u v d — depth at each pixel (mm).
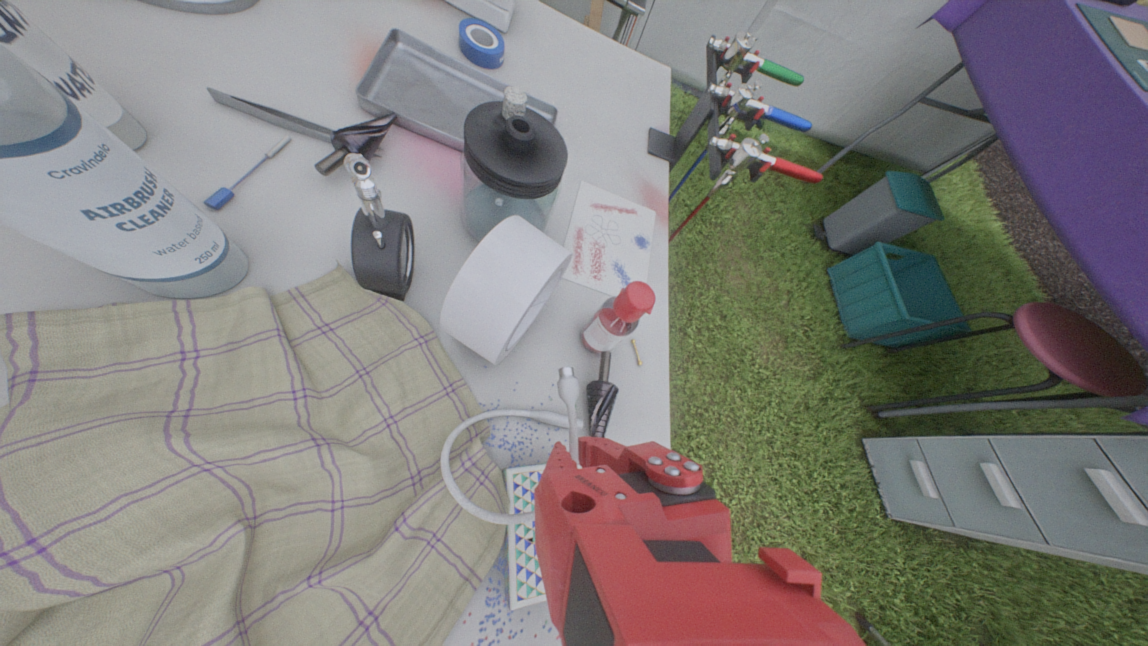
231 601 179
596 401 280
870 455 1351
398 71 375
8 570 167
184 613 178
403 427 246
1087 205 1069
